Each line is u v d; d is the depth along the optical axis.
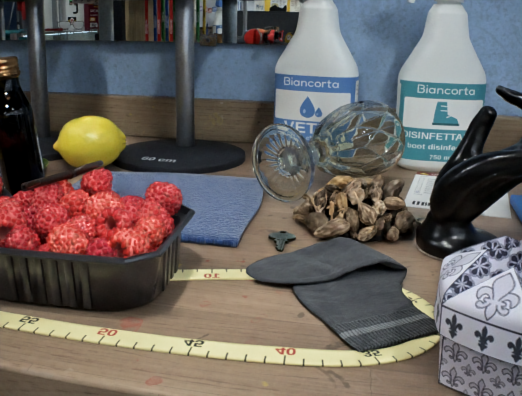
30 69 0.805
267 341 0.352
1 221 0.371
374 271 0.444
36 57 0.799
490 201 0.464
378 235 0.511
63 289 0.377
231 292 0.413
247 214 0.557
